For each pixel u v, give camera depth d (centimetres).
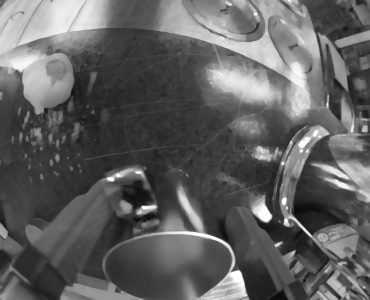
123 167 5.9
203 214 7.8
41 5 13.7
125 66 12.4
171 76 13.3
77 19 20.1
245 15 26.6
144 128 13.8
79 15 19.9
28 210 12.6
